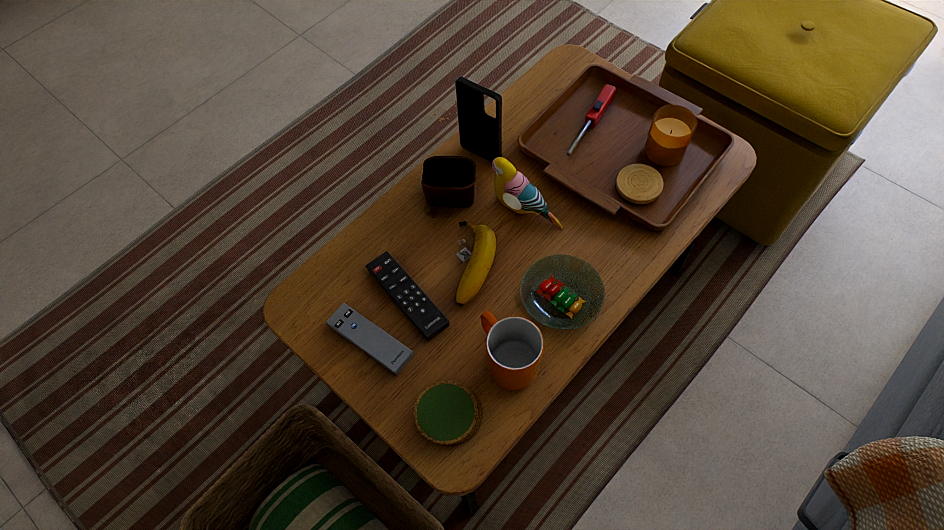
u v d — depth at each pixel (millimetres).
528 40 1868
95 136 1755
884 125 1683
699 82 1306
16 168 1710
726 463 1289
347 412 1356
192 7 1993
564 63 1255
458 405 914
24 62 1898
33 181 1688
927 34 1264
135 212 1631
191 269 1537
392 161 1673
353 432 1335
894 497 793
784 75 1210
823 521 1014
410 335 990
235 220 1600
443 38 1884
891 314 1430
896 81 1213
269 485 1200
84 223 1620
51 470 1321
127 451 1334
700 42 1265
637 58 1819
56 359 1438
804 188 1288
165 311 1485
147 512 1275
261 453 1117
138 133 1756
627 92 1202
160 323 1471
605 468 1284
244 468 1098
